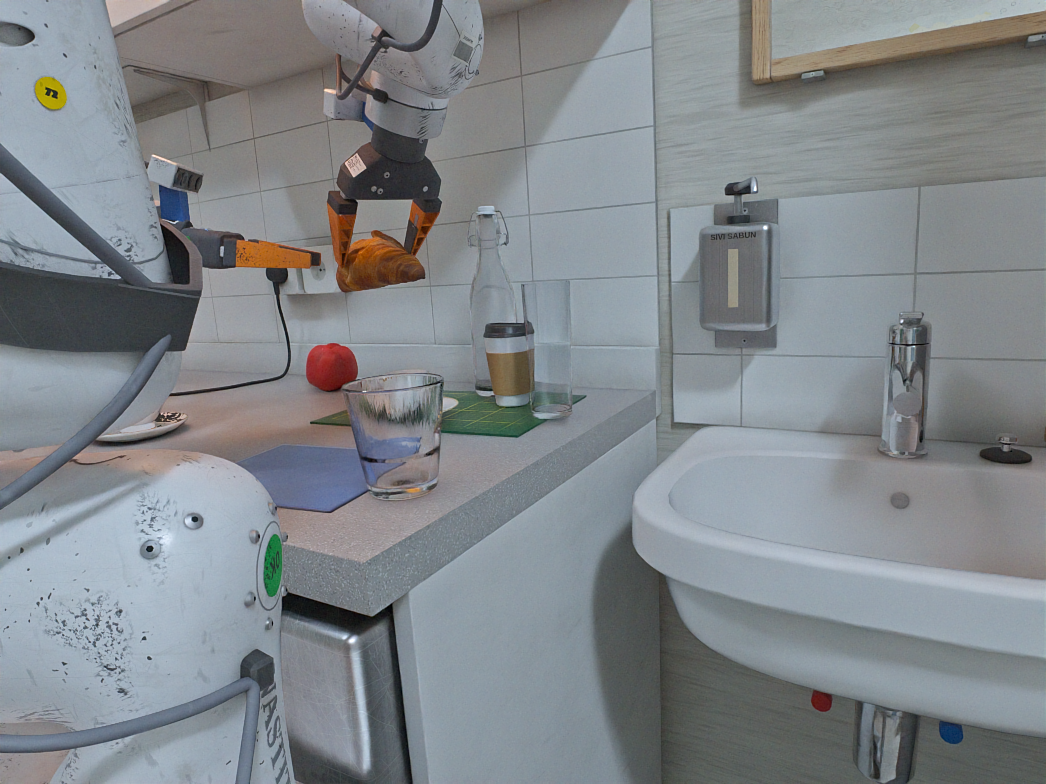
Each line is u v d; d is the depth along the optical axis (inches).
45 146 6.32
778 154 31.83
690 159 33.95
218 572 8.41
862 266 30.71
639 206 35.48
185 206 26.59
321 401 38.96
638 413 34.08
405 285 44.58
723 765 40.05
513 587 23.47
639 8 33.38
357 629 18.30
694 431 36.78
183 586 8.08
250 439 30.52
